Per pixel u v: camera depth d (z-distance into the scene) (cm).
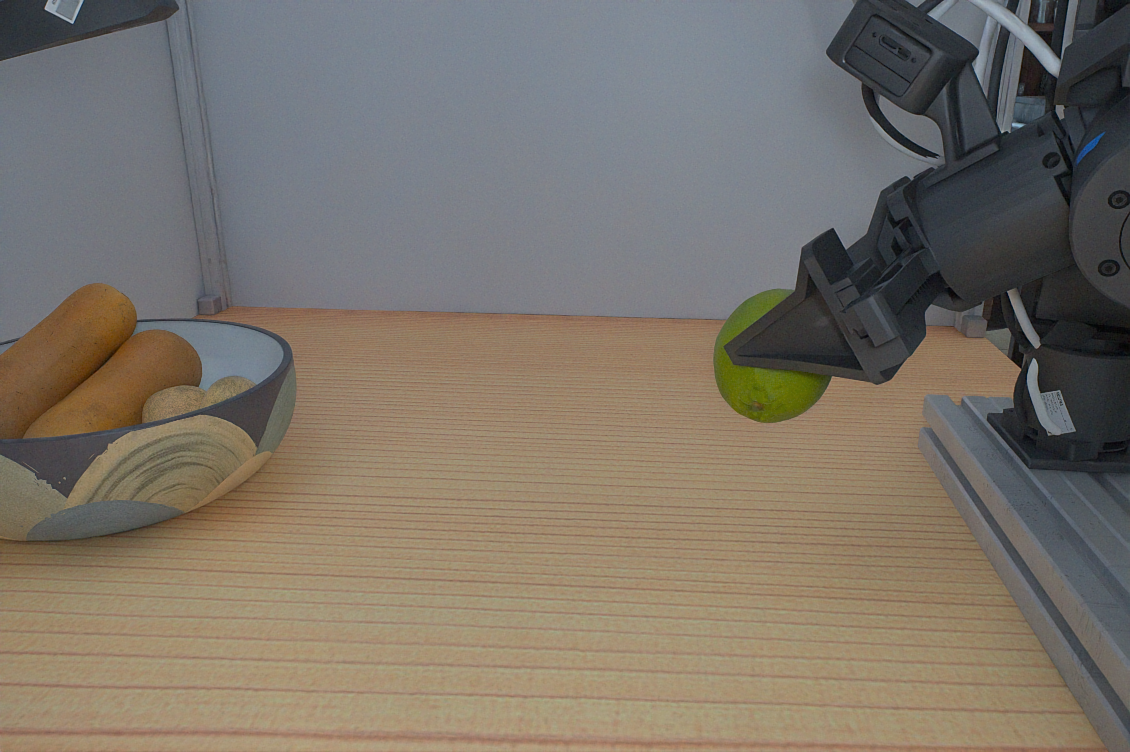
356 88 88.0
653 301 91.2
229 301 96.9
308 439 62.1
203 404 53.8
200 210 92.6
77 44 73.9
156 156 85.7
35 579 45.1
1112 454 47.7
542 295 92.6
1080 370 46.1
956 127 34.2
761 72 82.6
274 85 89.0
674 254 89.3
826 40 80.9
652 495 53.5
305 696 36.5
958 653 38.9
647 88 84.4
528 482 55.4
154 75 84.9
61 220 72.7
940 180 34.7
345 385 72.7
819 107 82.9
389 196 91.2
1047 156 31.5
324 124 89.7
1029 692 36.4
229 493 54.2
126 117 80.8
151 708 35.9
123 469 44.4
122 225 80.8
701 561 46.3
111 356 59.7
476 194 90.0
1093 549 39.7
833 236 34.5
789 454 59.1
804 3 80.2
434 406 68.0
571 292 92.0
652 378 73.8
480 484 55.1
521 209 89.9
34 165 69.4
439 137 88.6
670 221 88.3
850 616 41.6
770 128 84.1
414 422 65.0
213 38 88.3
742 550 47.3
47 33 28.6
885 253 37.7
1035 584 41.1
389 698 36.4
